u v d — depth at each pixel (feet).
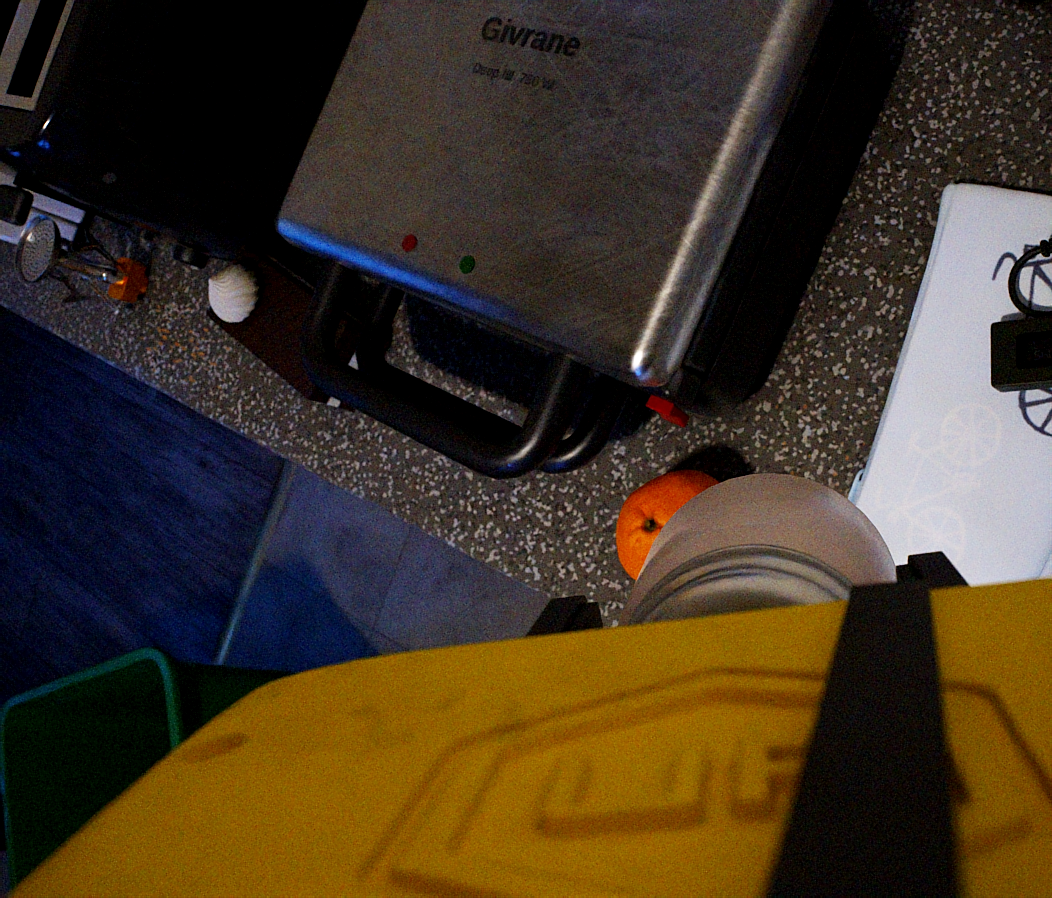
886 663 0.239
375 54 1.956
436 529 2.164
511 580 5.680
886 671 0.232
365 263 1.906
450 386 2.197
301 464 2.389
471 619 5.778
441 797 0.235
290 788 0.260
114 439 7.638
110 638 7.357
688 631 0.334
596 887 0.182
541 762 0.255
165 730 5.893
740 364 1.740
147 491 7.355
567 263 1.663
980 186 1.660
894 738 0.185
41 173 2.114
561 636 0.354
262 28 2.258
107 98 2.063
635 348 1.583
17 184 2.225
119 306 2.752
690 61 1.598
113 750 5.601
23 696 5.080
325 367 1.970
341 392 1.940
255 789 0.264
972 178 1.696
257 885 0.208
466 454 1.772
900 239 1.748
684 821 0.209
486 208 1.763
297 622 6.437
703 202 1.559
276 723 0.316
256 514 6.749
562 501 2.019
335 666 0.365
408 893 0.199
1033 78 1.663
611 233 1.629
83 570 7.625
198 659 6.852
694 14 1.606
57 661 7.652
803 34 1.539
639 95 1.638
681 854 0.198
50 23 2.137
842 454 1.751
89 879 0.230
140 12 2.051
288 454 2.412
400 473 2.233
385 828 0.224
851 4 1.599
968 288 1.646
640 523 1.734
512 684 0.309
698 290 1.579
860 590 0.337
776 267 1.712
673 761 0.232
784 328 1.835
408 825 0.230
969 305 1.642
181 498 7.152
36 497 8.070
